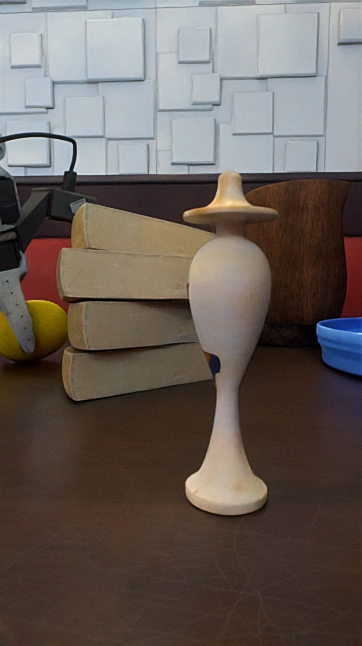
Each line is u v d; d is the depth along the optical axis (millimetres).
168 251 301
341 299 474
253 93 1255
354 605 98
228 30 1250
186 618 94
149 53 1277
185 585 105
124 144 1291
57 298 1068
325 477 162
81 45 1277
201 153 1278
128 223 281
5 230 363
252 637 89
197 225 1066
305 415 235
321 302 456
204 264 132
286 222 455
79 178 1069
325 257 455
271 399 266
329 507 140
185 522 132
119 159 1294
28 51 1278
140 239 286
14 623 93
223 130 1278
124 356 276
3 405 253
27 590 103
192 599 100
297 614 96
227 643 88
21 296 346
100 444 194
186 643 88
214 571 110
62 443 195
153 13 1265
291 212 454
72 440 198
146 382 286
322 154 1279
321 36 1246
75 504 142
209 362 141
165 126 1296
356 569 110
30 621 94
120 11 1270
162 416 233
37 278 1065
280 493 149
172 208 1066
